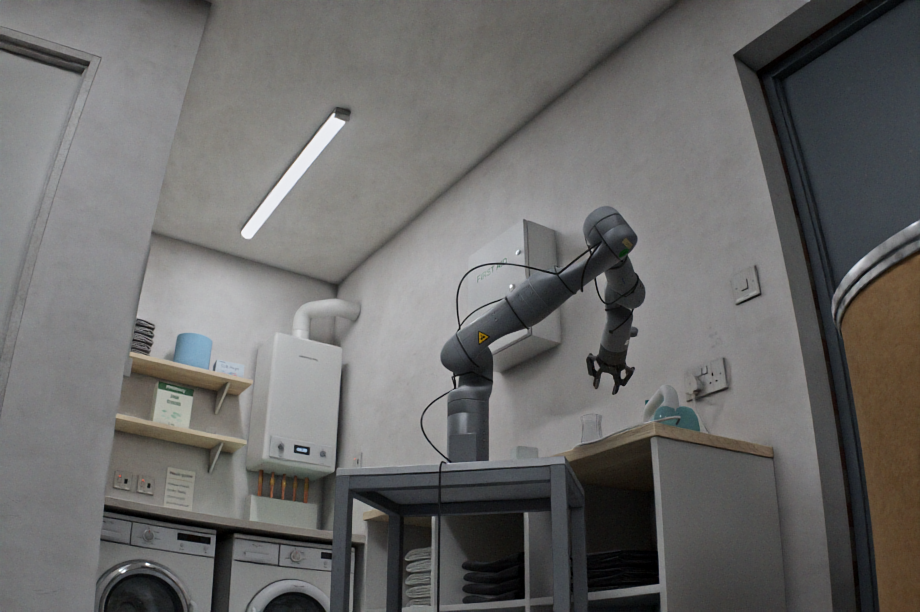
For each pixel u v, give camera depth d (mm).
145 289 3870
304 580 3228
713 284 2104
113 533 2805
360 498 1562
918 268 903
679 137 2364
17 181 1969
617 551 1624
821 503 1627
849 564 1613
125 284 2012
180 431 3476
